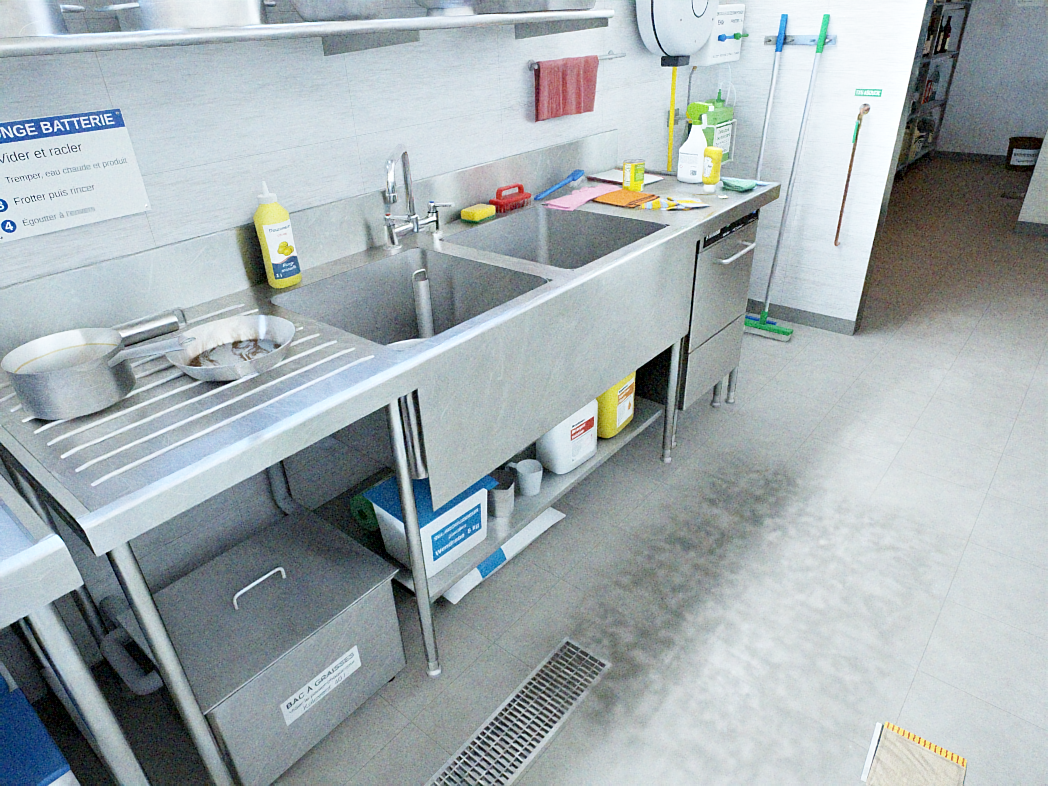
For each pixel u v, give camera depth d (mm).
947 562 2019
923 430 2635
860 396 2879
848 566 2022
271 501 1999
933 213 5233
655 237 1940
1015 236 4665
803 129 3063
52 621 907
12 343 1354
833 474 2415
